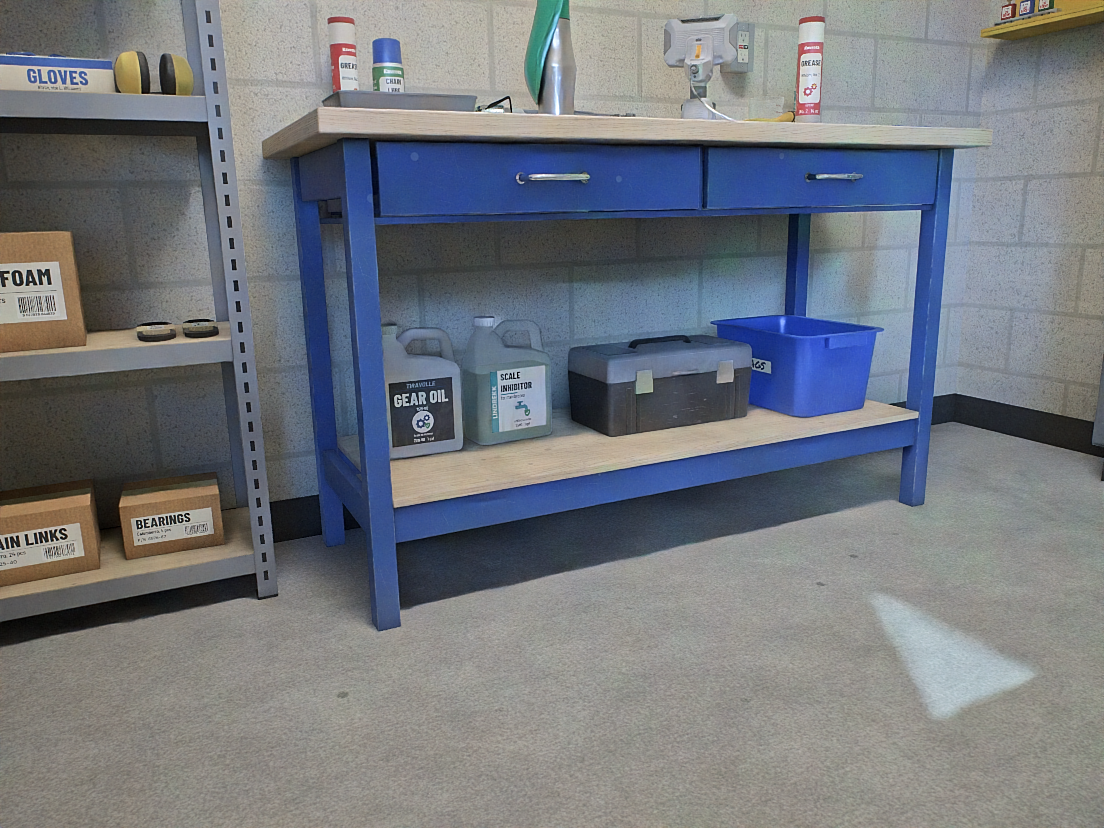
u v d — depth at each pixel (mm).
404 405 1722
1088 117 2396
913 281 2707
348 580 1749
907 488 2105
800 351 1957
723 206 1674
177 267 1760
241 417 1583
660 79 2168
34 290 1442
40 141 1613
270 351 1875
